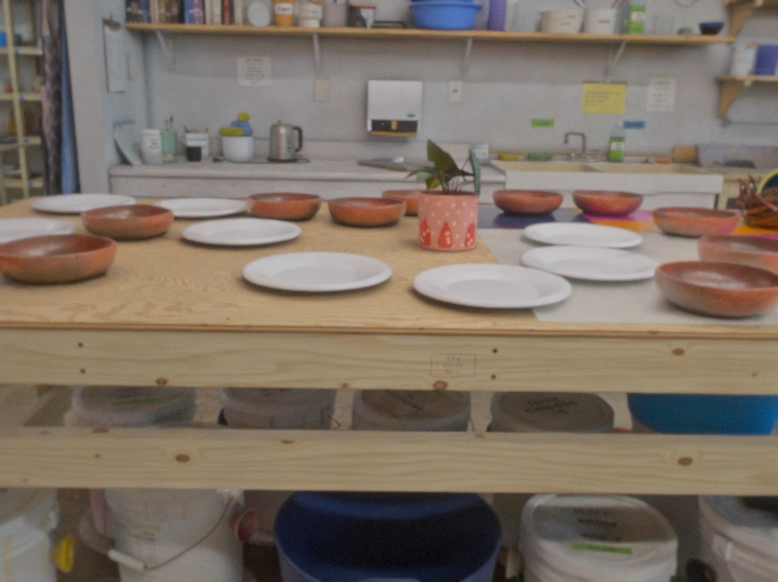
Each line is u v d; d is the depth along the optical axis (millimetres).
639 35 3548
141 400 1868
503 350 1072
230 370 1074
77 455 1149
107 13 3291
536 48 3843
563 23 3576
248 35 3806
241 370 1074
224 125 3922
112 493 1499
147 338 1059
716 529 1415
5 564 1347
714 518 1411
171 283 1262
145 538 1494
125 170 3328
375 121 3751
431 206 1550
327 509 1649
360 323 1065
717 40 3559
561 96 3908
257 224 1741
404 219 1956
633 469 1170
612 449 1160
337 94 3889
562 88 3898
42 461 1151
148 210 1742
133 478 1161
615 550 1439
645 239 1746
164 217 1616
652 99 3918
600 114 3936
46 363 1067
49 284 1235
